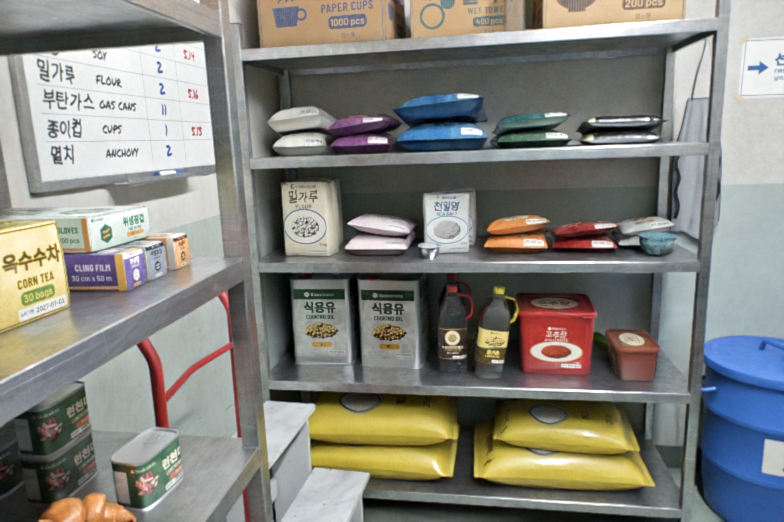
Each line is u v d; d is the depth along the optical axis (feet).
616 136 6.209
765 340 6.820
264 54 6.100
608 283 7.682
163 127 4.950
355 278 7.496
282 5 6.269
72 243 2.352
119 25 2.710
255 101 7.046
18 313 1.913
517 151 5.888
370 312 7.042
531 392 6.394
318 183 6.665
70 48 2.900
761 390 6.256
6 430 2.923
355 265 6.420
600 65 7.149
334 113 7.804
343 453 7.183
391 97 7.638
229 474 2.888
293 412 6.550
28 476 2.662
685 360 7.727
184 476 2.886
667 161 7.095
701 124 6.999
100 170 4.132
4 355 1.648
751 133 7.034
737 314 7.497
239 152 2.884
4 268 1.858
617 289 7.679
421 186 7.817
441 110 6.156
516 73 7.326
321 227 6.740
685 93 7.060
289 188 6.782
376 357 7.149
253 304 3.053
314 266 6.501
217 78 2.750
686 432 6.229
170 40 2.809
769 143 7.025
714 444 6.862
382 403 7.204
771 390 6.195
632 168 7.337
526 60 7.172
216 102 2.775
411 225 7.026
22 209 2.780
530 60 7.164
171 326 5.129
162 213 4.992
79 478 2.802
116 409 4.357
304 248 6.860
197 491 2.755
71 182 3.819
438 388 6.563
